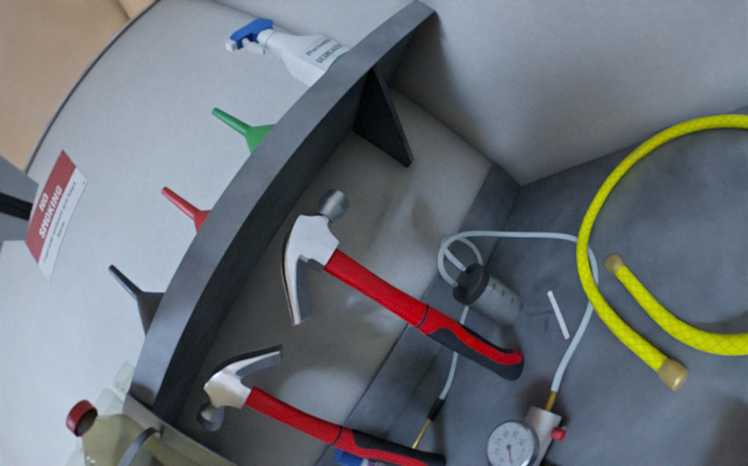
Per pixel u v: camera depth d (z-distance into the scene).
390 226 0.484
